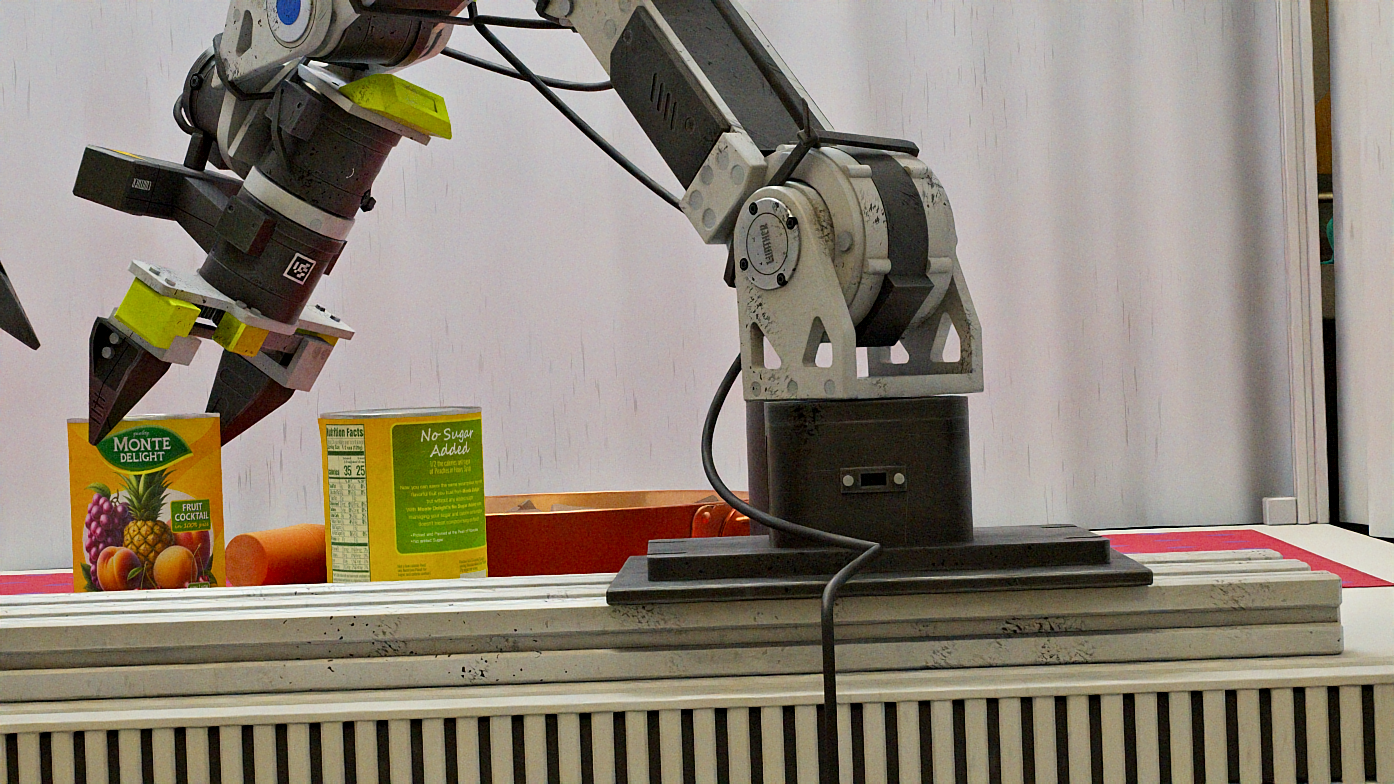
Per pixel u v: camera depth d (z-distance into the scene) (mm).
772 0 2168
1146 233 2171
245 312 1608
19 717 1243
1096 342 2169
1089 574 1243
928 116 2171
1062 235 2162
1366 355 1983
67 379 2178
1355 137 2093
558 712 1221
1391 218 1952
